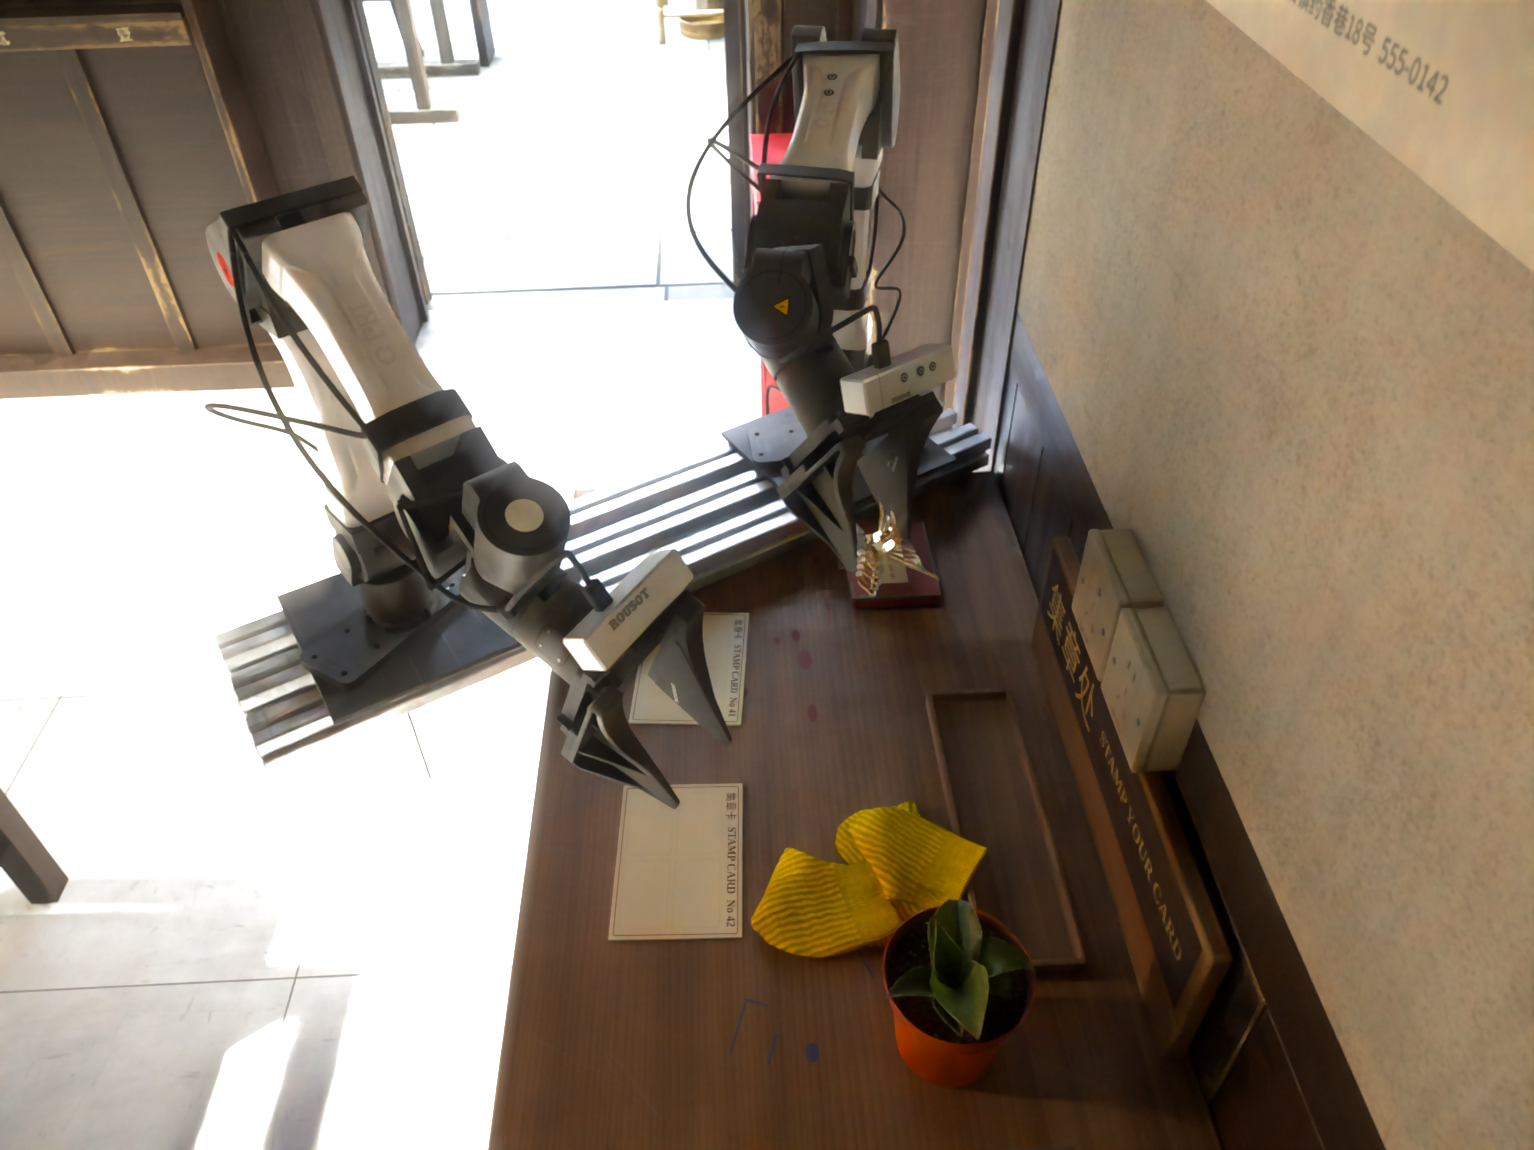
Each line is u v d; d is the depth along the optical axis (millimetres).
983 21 2067
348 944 1725
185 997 1666
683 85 4601
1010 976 764
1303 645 622
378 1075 1573
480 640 1069
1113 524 926
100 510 2552
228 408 804
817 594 1176
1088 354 971
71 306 2838
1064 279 1030
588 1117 781
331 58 2514
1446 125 437
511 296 3276
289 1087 1563
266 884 1808
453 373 2963
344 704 1011
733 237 3118
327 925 1750
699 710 799
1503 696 460
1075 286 999
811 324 793
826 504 866
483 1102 1542
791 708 1059
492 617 755
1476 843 481
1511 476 450
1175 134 766
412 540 743
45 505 2570
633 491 1259
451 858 1837
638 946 878
